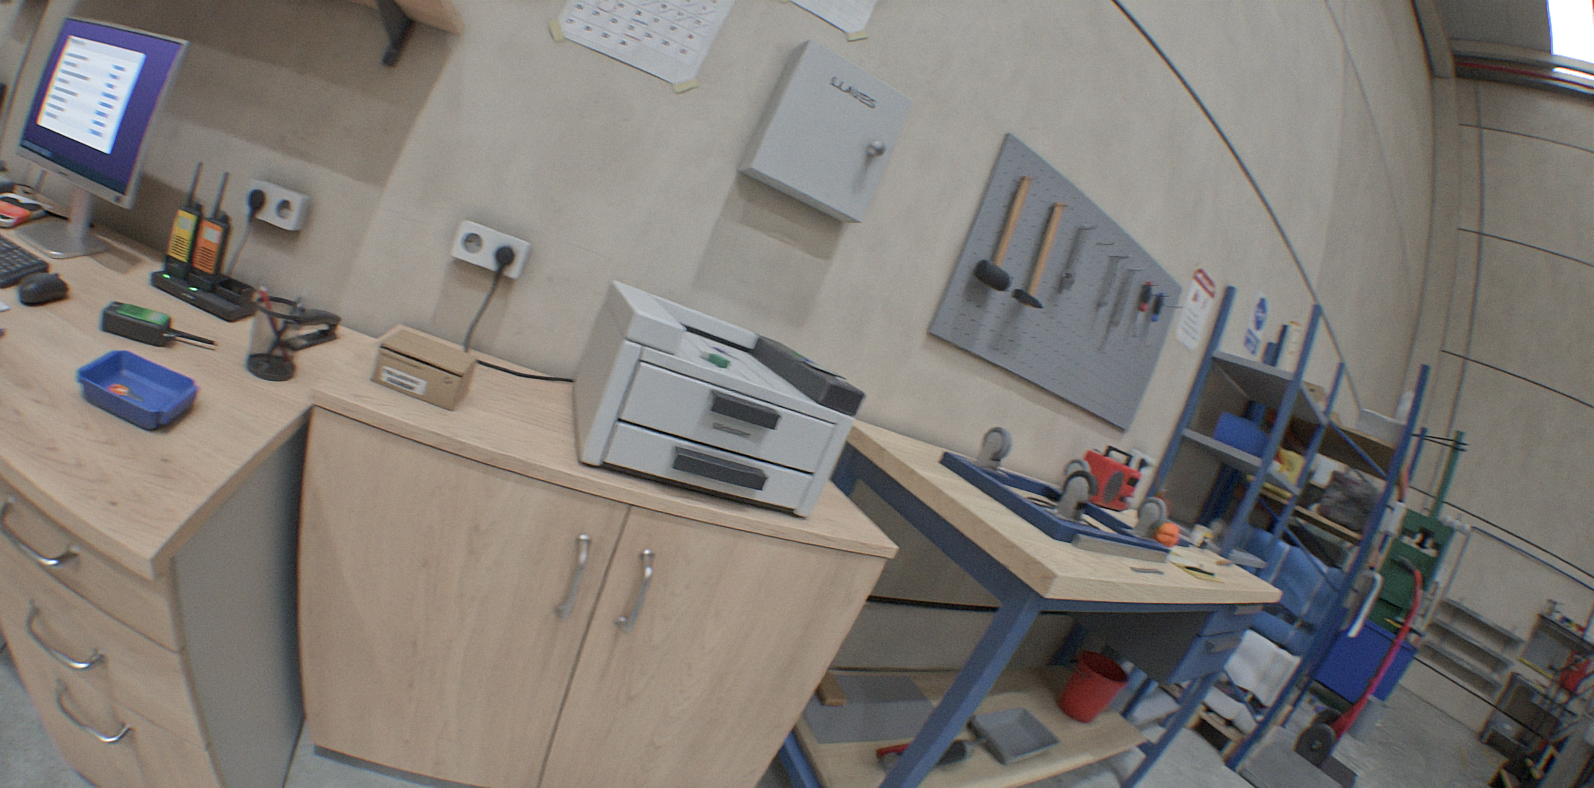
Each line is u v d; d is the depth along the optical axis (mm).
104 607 231
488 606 702
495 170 944
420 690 689
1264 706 1690
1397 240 3253
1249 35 1647
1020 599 753
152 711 260
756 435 810
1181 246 1690
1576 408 1865
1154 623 1281
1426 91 3761
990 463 1196
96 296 403
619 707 824
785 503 859
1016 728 1379
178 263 585
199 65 613
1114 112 1433
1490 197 3406
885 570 1530
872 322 1310
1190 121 1579
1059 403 1617
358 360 688
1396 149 2950
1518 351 2965
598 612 766
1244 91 1689
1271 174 1882
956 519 890
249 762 407
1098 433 1733
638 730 850
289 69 718
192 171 674
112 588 237
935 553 1584
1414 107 3322
